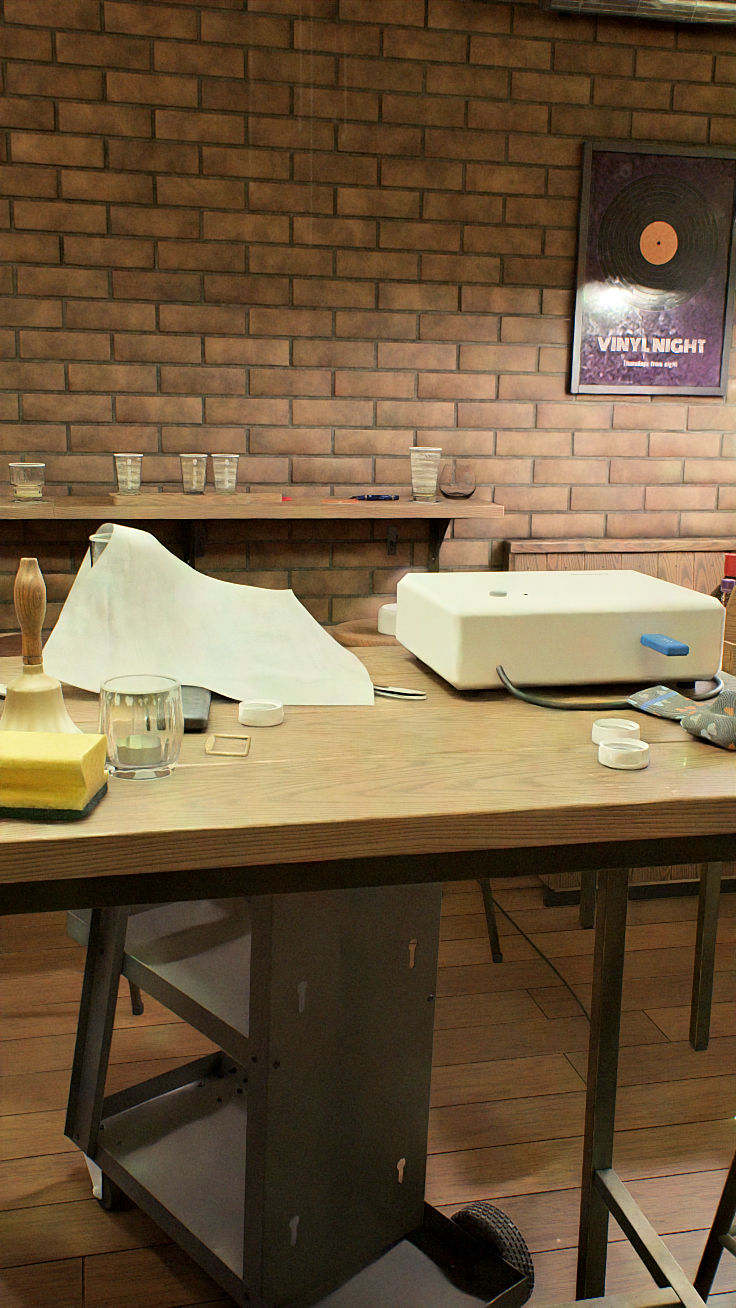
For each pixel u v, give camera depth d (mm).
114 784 972
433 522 3418
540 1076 2450
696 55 3331
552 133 3285
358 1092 1723
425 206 3246
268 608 1378
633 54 3297
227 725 1147
